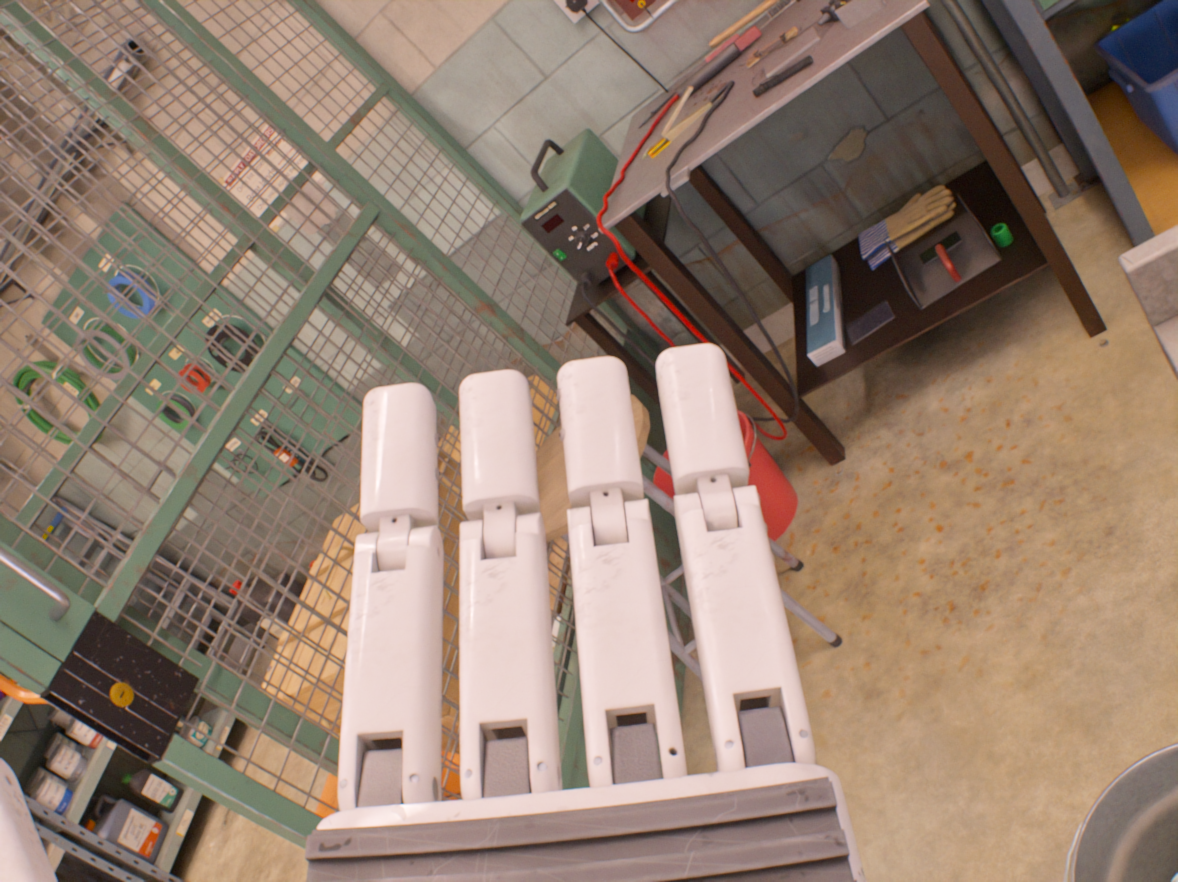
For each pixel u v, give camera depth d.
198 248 2.617
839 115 2.068
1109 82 1.883
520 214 2.348
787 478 2.124
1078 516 1.461
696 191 2.267
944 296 1.793
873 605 1.677
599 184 1.952
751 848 0.107
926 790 1.338
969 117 1.443
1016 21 1.266
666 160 1.680
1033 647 1.367
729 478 0.165
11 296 2.866
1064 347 1.735
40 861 0.124
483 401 0.172
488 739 0.141
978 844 1.214
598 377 0.172
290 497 1.336
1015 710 1.317
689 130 1.707
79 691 0.946
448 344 1.797
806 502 2.018
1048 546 1.470
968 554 1.589
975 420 1.795
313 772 2.844
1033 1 1.247
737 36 1.797
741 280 2.427
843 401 2.161
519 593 0.149
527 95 2.155
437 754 0.140
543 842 0.111
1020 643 1.389
